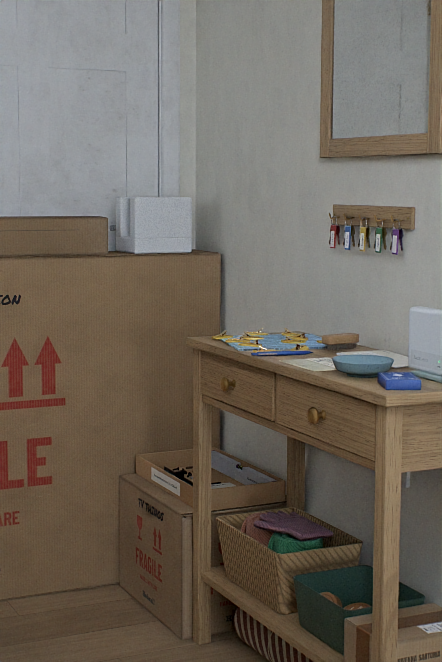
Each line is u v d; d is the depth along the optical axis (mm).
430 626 2357
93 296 3328
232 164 3434
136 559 3306
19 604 3290
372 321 2797
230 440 3536
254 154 3305
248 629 2914
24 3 3390
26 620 3170
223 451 3460
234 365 2739
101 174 3552
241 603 2780
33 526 3328
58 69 3460
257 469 3261
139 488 3255
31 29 3407
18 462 3288
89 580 3420
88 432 3367
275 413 2579
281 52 3137
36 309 3261
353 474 2908
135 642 3021
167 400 3461
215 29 3494
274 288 3236
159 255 3399
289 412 2508
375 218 2692
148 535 3214
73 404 3339
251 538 2769
